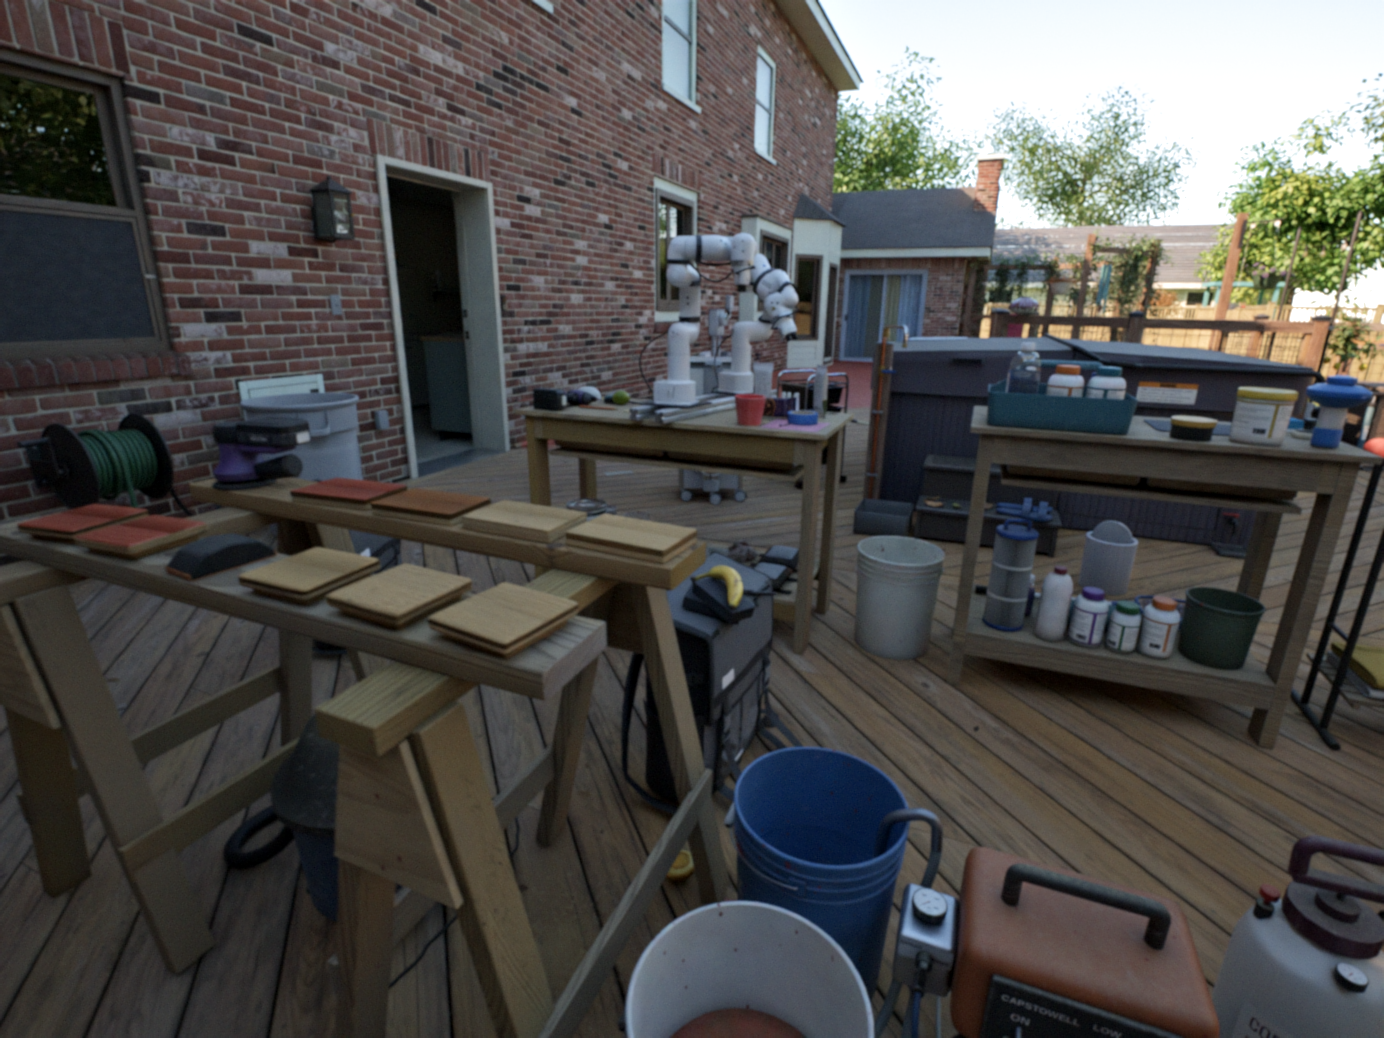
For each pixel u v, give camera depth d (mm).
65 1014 1139
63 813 1321
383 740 716
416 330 8590
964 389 3803
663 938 909
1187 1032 798
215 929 1307
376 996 1025
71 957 1241
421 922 1334
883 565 2285
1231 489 1820
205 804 1267
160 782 1710
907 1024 1063
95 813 1599
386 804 778
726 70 8959
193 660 2301
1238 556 3388
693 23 7967
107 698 1154
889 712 2069
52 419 2853
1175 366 3352
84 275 2919
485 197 5097
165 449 2908
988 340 5016
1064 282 9810
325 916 1265
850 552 3420
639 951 1281
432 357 5885
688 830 1283
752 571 1820
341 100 3906
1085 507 3749
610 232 6804
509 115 5236
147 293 3149
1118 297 10353
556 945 1291
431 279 8628
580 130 6114
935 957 972
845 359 15922
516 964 841
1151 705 2109
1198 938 1313
